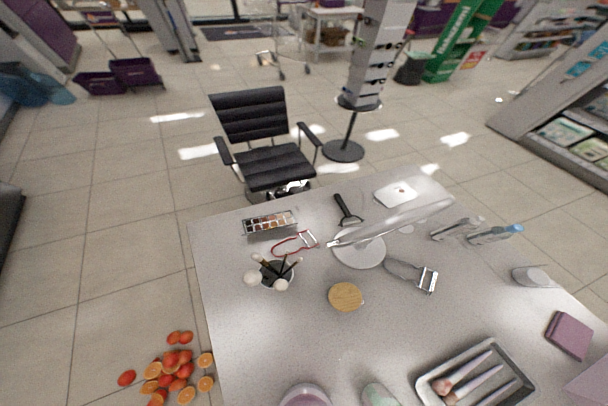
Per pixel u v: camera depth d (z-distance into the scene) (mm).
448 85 3268
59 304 1229
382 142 2309
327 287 555
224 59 3525
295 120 2501
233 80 3069
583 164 1988
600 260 1547
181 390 992
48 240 1464
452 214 719
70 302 1238
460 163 2148
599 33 1622
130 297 1267
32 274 1324
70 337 1136
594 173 1969
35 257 1389
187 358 1064
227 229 648
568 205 1861
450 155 2220
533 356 482
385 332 498
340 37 3453
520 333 509
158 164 1960
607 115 1888
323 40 3617
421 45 4405
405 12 1042
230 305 520
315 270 582
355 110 1522
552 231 1686
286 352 467
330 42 3476
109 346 1119
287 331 491
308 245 615
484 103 2958
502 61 4021
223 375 439
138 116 2417
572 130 1977
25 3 2586
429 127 2529
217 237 630
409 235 662
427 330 504
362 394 422
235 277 561
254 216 681
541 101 2064
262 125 1379
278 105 1302
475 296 557
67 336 1138
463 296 556
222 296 532
